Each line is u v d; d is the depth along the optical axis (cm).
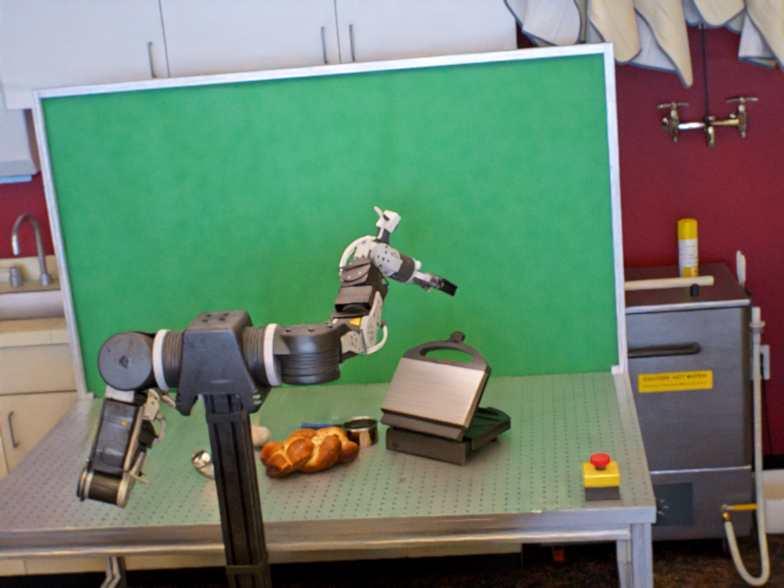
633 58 346.2
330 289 333.5
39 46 376.1
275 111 322.5
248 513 225.8
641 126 402.1
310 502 269.4
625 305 358.2
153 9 370.9
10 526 270.8
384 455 290.5
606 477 256.2
